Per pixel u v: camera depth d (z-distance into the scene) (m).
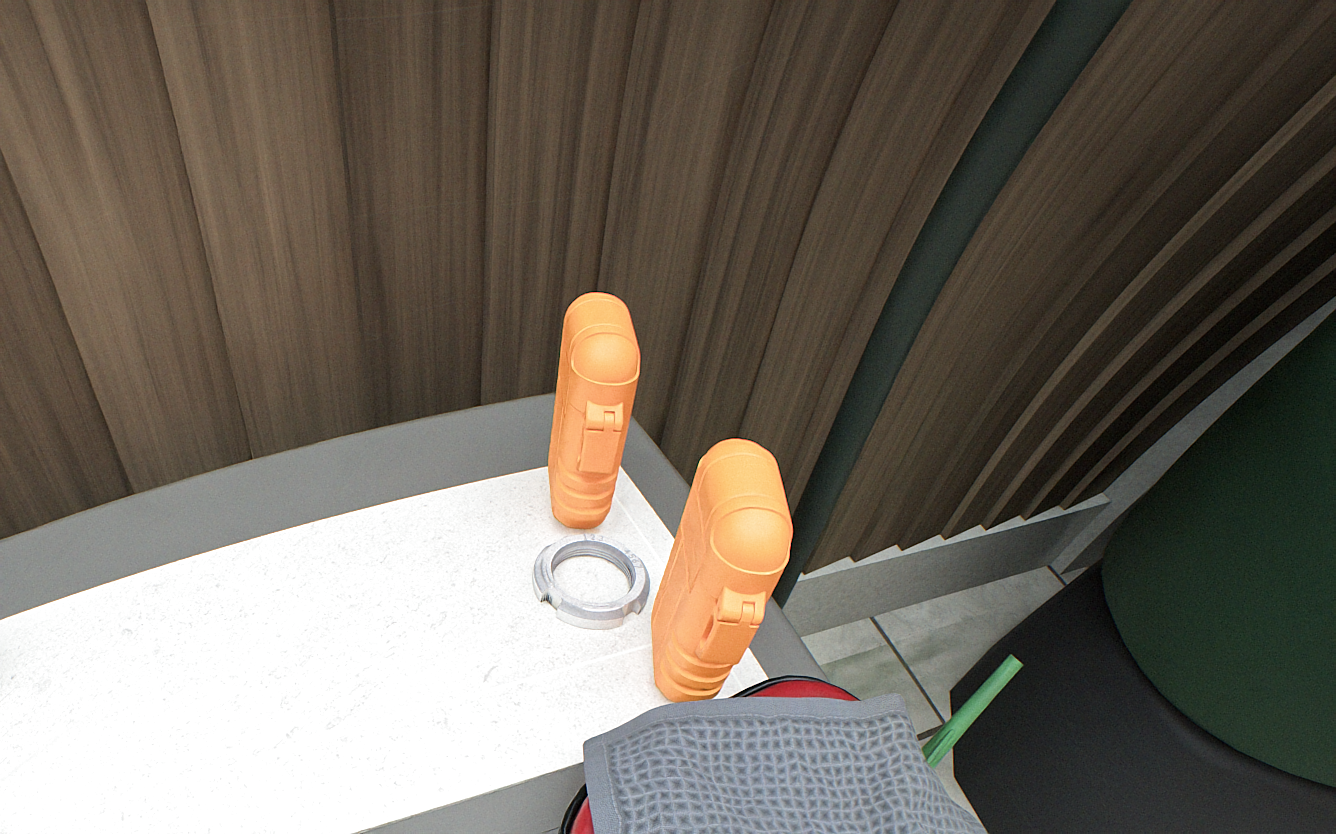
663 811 0.278
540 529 0.417
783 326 0.580
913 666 1.056
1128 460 0.952
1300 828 0.643
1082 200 0.544
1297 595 0.536
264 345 0.488
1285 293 0.752
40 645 0.398
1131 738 0.704
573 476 0.371
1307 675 0.549
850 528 0.896
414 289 0.484
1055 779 0.803
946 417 0.743
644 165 0.432
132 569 0.423
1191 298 0.688
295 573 0.410
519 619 0.389
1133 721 0.698
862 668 1.058
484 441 0.459
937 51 0.423
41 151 0.337
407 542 0.417
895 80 0.425
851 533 0.909
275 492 0.445
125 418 0.502
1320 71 0.542
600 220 0.472
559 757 0.351
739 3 0.372
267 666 0.382
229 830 0.343
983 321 0.639
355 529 0.423
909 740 0.286
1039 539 1.050
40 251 0.387
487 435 0.461
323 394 0.545
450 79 0.367
